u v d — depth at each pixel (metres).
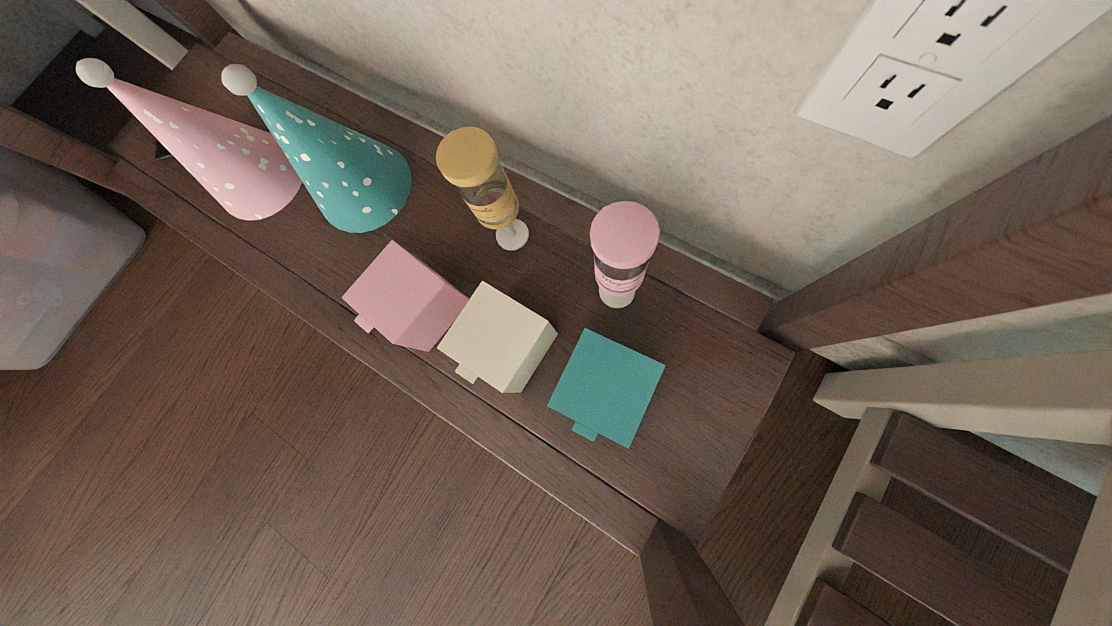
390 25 0.395
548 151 0.451
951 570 0.325
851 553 0.337
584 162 0.428
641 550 0.316
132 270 0.697
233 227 0.445
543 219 0.396
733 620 0.217
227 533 0.563
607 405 0.282
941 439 0.348
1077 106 0.162
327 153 0.346
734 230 0.386
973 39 0.156
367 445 0.567
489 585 0.503
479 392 0.363
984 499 0.334
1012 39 0.151
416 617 0.505
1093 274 0.132
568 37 0.280
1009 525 0.327
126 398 0.637
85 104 0.815
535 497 0.521
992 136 0.189
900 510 0.464
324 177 0.359
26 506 0.615
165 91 0.511
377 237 0.417
